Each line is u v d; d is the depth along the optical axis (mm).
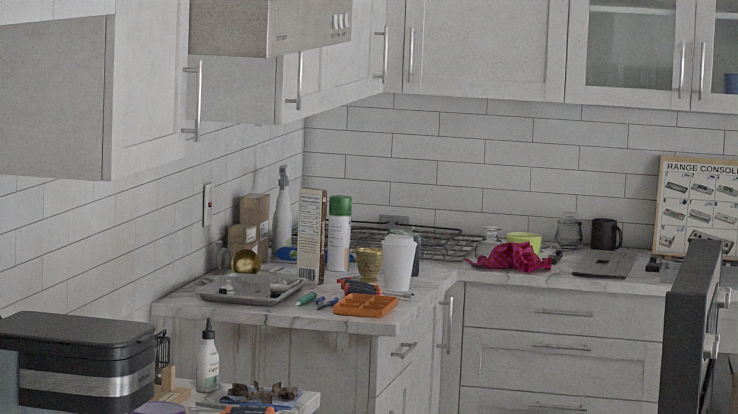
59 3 3364
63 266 4369
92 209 4527
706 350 3956
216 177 5476
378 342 4873
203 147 5337
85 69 3670
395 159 6343
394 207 6363
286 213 5792
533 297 5684
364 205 6385
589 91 5845
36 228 4196
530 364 5719
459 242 6189
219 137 5477
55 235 4308
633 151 6164
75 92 3681
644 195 6173
